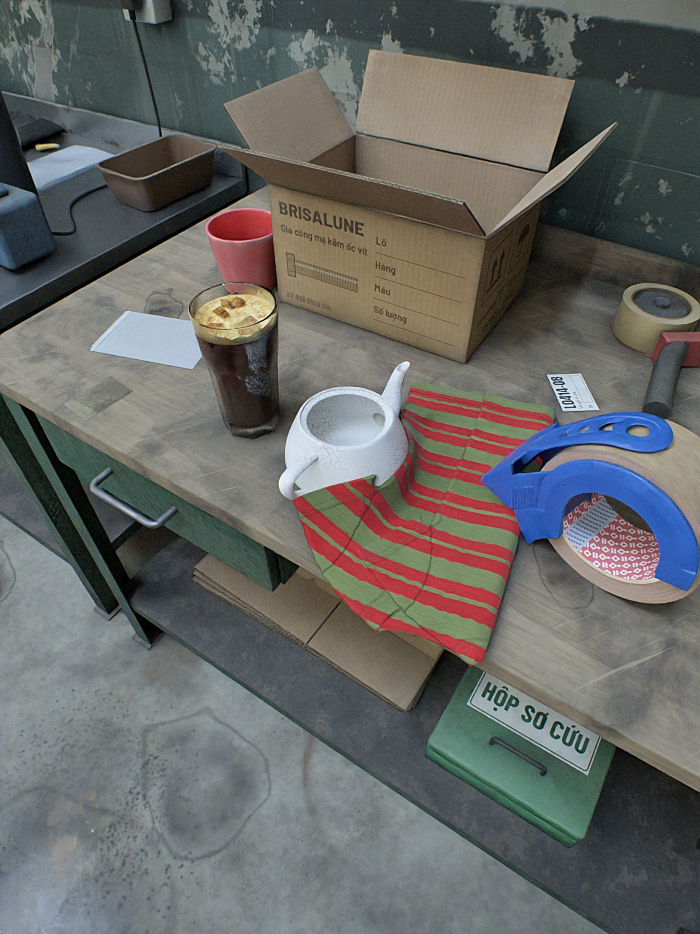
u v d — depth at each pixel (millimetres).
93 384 751
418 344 793
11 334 827
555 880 901
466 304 714
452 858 1091
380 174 898
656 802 974
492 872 1075
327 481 570
